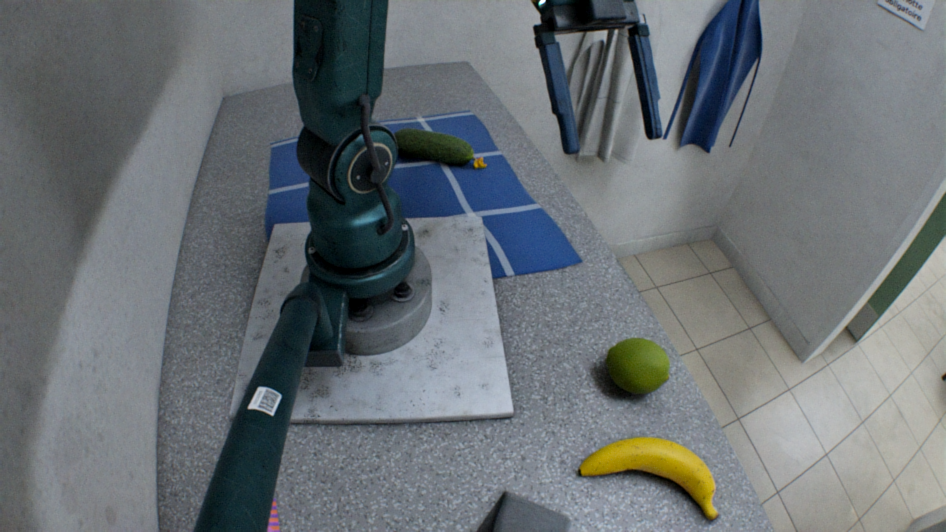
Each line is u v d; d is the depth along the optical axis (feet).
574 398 1.556
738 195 6.056
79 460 0.793
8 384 0.590
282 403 0.639
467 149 2.369
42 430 0.675
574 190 5.144
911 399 4.689
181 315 1.661
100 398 0.995
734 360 5.232
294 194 2.218
